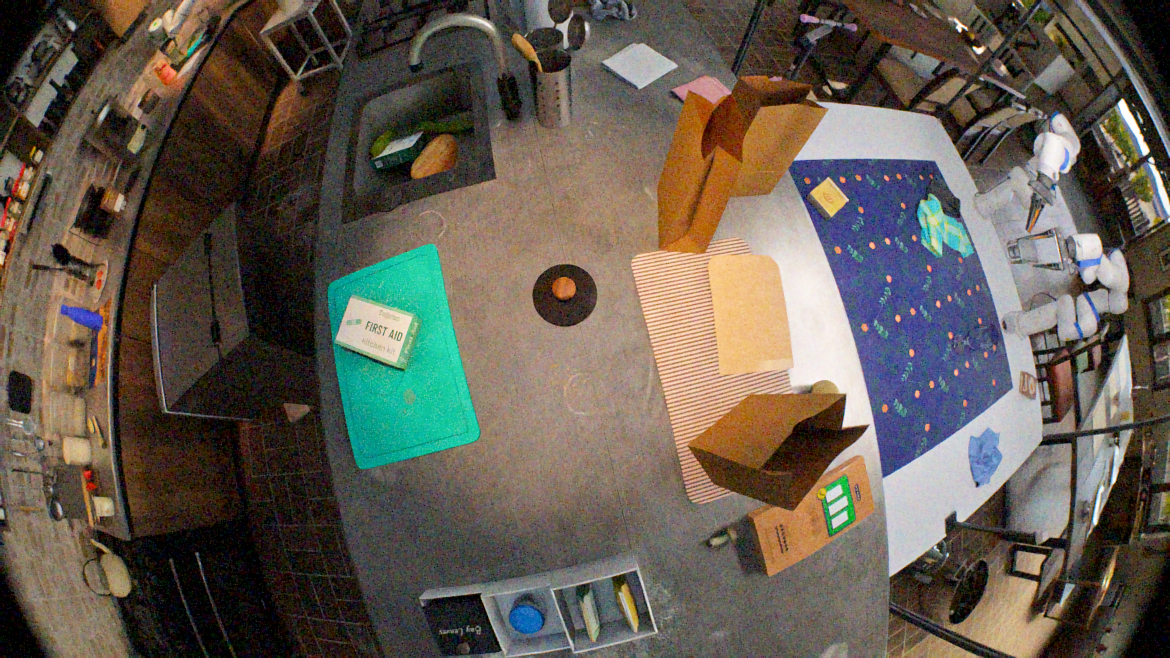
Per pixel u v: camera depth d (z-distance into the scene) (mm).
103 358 709
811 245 755
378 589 596
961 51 1324
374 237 760
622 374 696
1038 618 1000
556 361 701
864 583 586
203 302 851
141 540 642
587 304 710
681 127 569
